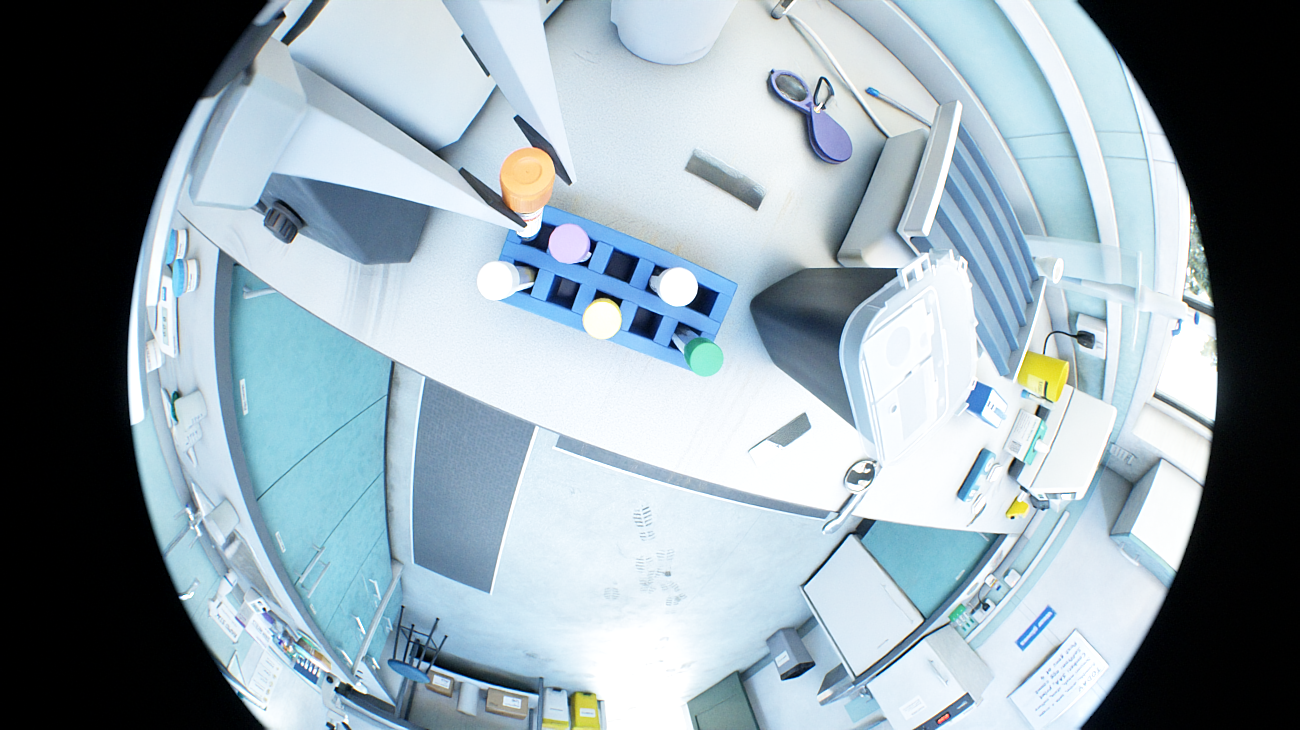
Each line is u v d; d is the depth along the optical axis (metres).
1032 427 0.443
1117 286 0.134
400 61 0.078
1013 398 0.464
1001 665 0.638
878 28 0.196
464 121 0.174
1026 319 0.242
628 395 0.297
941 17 0.128
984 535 0.959
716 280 0.228
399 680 1.088
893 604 1.236
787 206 0.270
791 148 0.253
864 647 1.216
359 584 0.786
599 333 0.168
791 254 0.285
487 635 1.613
